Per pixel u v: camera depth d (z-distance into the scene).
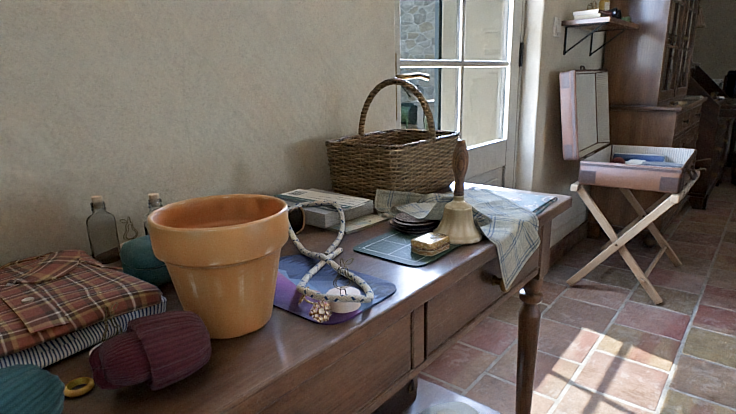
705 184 3.588
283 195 0.984
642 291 2.315
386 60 1.310
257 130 1.017
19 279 0.556
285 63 1.047
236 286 0.480
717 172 4.158
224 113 0.950
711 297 2.233
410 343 0.675
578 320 2.061
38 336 0.456
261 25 0.986
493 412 1.235
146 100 0.829
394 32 1.319
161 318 0.430
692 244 2.916
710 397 1.556
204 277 0.469
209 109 0.924
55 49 0.715
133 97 0.812
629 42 2.701
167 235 0.453
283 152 1.080
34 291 0.525
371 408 0.624
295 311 0.558
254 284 0.492
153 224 0.465
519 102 2.210
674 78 3.004
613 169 2.136
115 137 0.799
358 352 0.584
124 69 0.794
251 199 0.573
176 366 0.413
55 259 0.618
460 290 0.770
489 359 1.798
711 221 3.340
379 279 0.640
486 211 0.925
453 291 0.751
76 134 0.754
